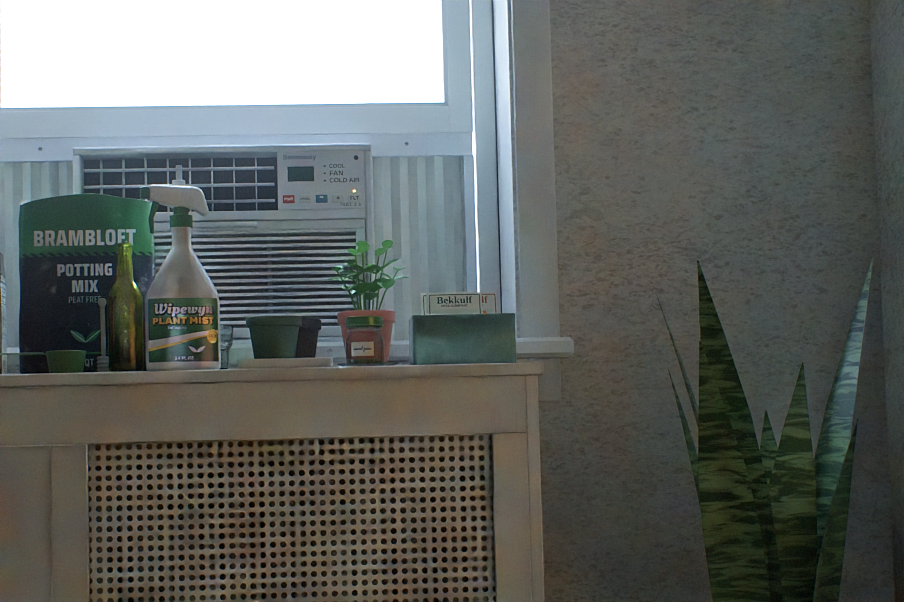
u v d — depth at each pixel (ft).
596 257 10.852
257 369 9.812
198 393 9.818
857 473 10.864
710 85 10.980
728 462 9.581
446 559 10.088
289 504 10.063
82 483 9.739
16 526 9.698
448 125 11.555
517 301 10.798
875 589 10.819
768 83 11.006
